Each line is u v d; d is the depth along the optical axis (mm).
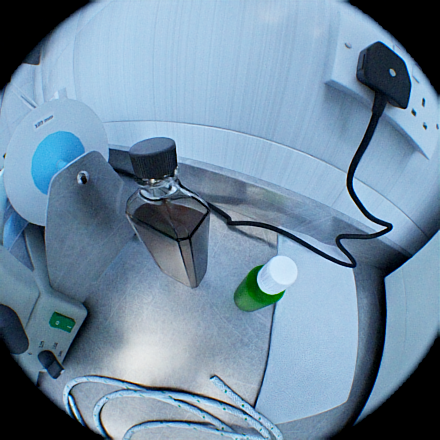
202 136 180
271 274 78
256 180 185
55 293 65
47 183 92
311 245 178
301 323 119
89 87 158
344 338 96
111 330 99
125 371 71
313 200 171
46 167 84
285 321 121
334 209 165
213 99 139
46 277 68
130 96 163
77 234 93
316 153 136
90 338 83
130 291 133
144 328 110
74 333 71
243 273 163
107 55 102
